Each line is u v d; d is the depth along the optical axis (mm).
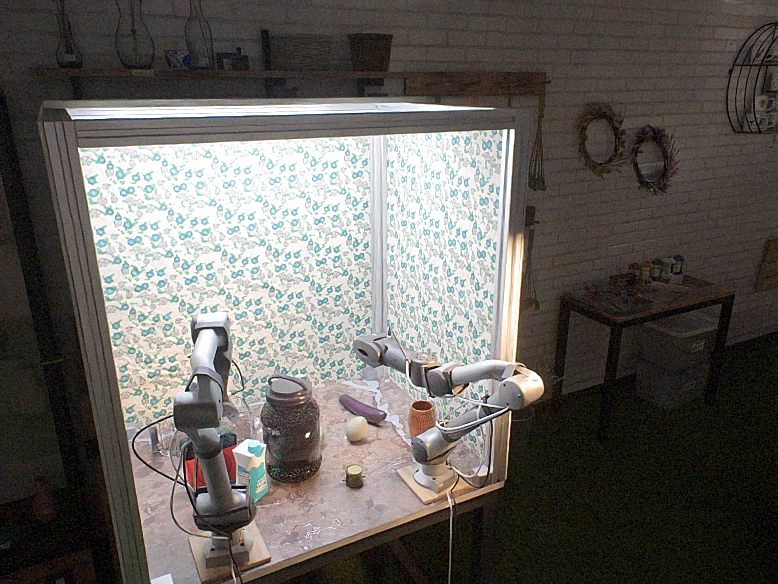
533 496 2826
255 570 1290
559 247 3250
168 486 1556
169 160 1623
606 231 3382
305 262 1894
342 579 2361
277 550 1344
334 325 2009
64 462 1917
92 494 2436
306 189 1825
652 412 3529
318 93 2393
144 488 1550
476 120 1230
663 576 2372
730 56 3435
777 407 3594
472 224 1526
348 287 1992
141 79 2091
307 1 2273
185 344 1791
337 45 2373
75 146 907
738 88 3551
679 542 2565
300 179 1807
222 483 1207
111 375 1029
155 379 1780
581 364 3617
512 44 2743
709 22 3282
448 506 1509
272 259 1840
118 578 2046
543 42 2820
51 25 1930
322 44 2151
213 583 1258
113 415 1060
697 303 3260
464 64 2662
